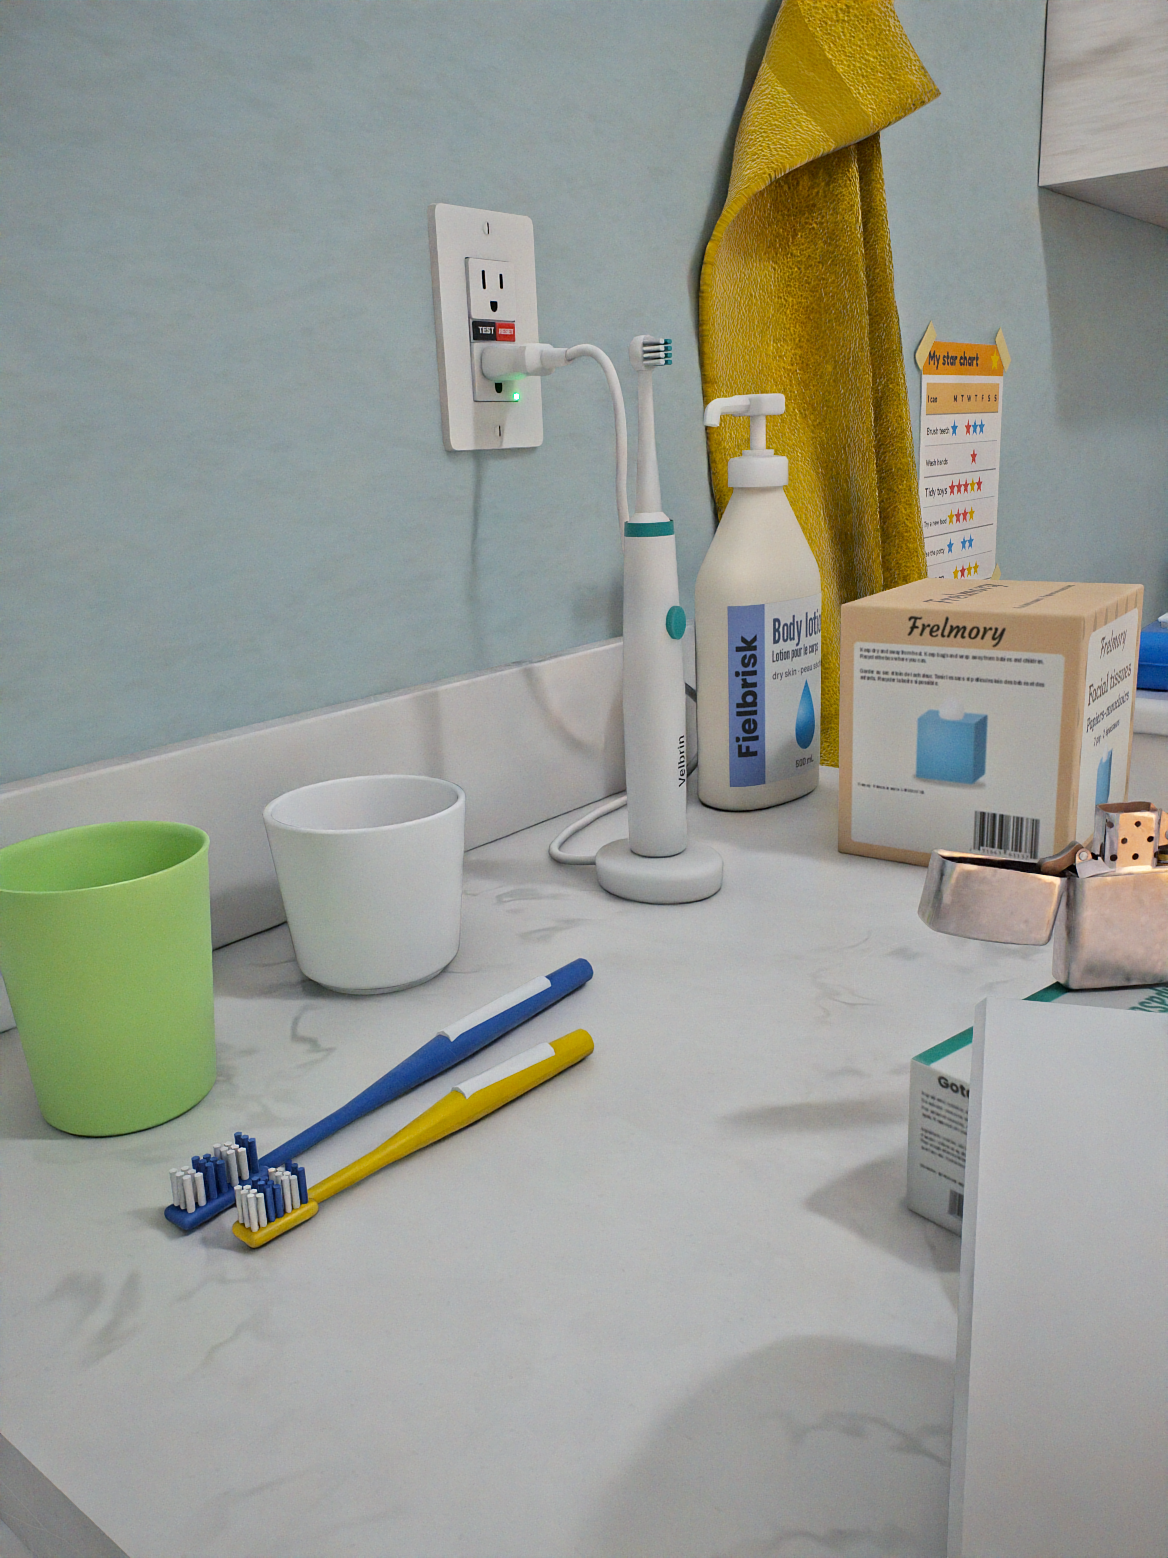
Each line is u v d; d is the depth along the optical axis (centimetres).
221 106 50.5
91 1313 31.4
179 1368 29.4
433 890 48.0
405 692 61.0
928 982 47.8
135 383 49.3
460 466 63.5
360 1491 25.7
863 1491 25.2
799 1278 31.5
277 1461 26.5
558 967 50.6
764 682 68.3
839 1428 26.8
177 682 52.5
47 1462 26.8
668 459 76.9
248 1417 27.8
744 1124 38.6
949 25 97.4
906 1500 24.9
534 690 67.5
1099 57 109.0
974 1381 17.7
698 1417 27.2
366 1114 40.1
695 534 80.2
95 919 36.9
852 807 61.6
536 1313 30.7
